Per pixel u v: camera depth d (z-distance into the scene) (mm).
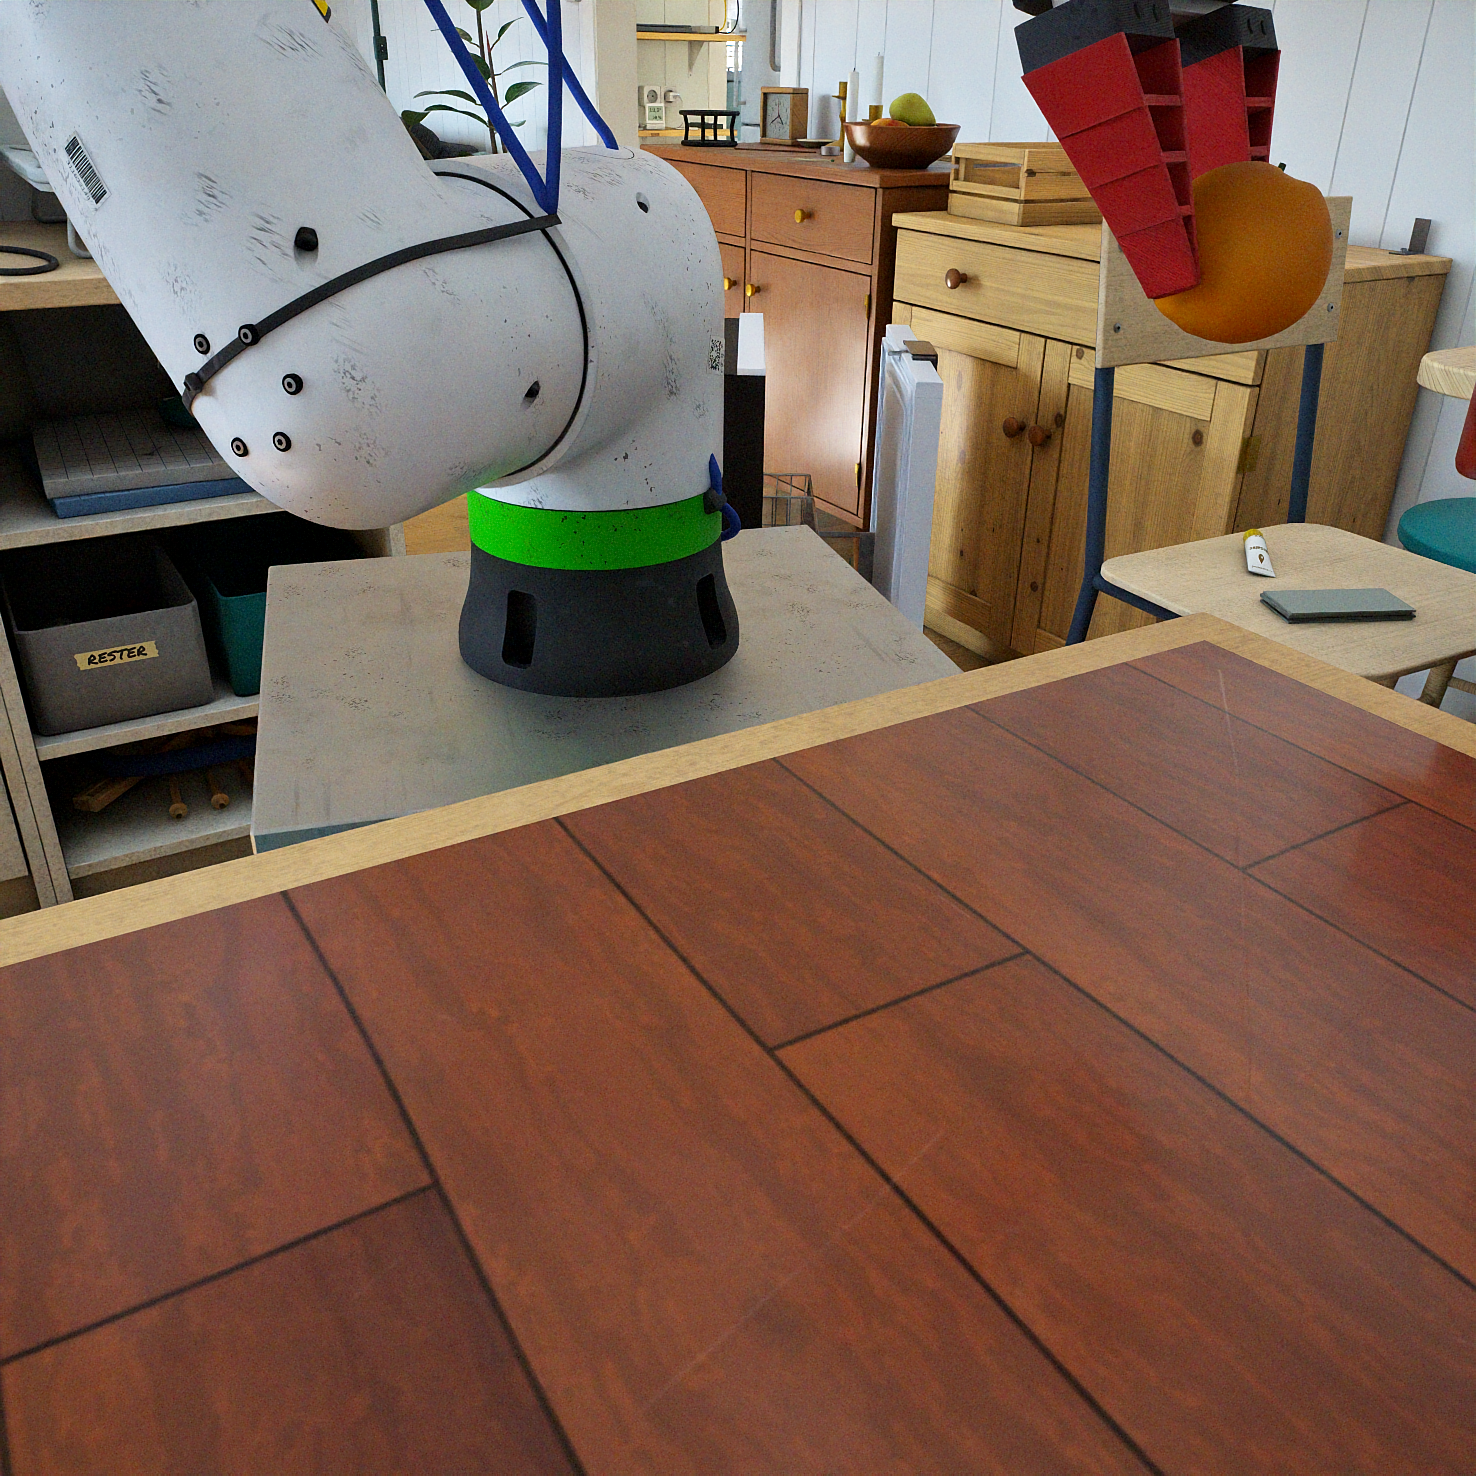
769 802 441
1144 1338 257
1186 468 1828
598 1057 327
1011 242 2001
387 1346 253
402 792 584
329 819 563
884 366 2164
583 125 3936
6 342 1668
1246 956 369
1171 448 1843
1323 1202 289
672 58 4447
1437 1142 306
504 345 492
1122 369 1879
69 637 1490
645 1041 333
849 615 781
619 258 559
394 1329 256
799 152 2694
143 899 387
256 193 439
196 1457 232
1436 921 386
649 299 578
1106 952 370
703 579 705
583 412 558
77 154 444
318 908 382
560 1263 271
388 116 477
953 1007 347
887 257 2282
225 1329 256
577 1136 303
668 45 4423
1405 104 1830
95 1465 231
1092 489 1453
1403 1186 294
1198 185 383
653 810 435
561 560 652
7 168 1728
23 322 1779
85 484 1450
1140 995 353
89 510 1453
